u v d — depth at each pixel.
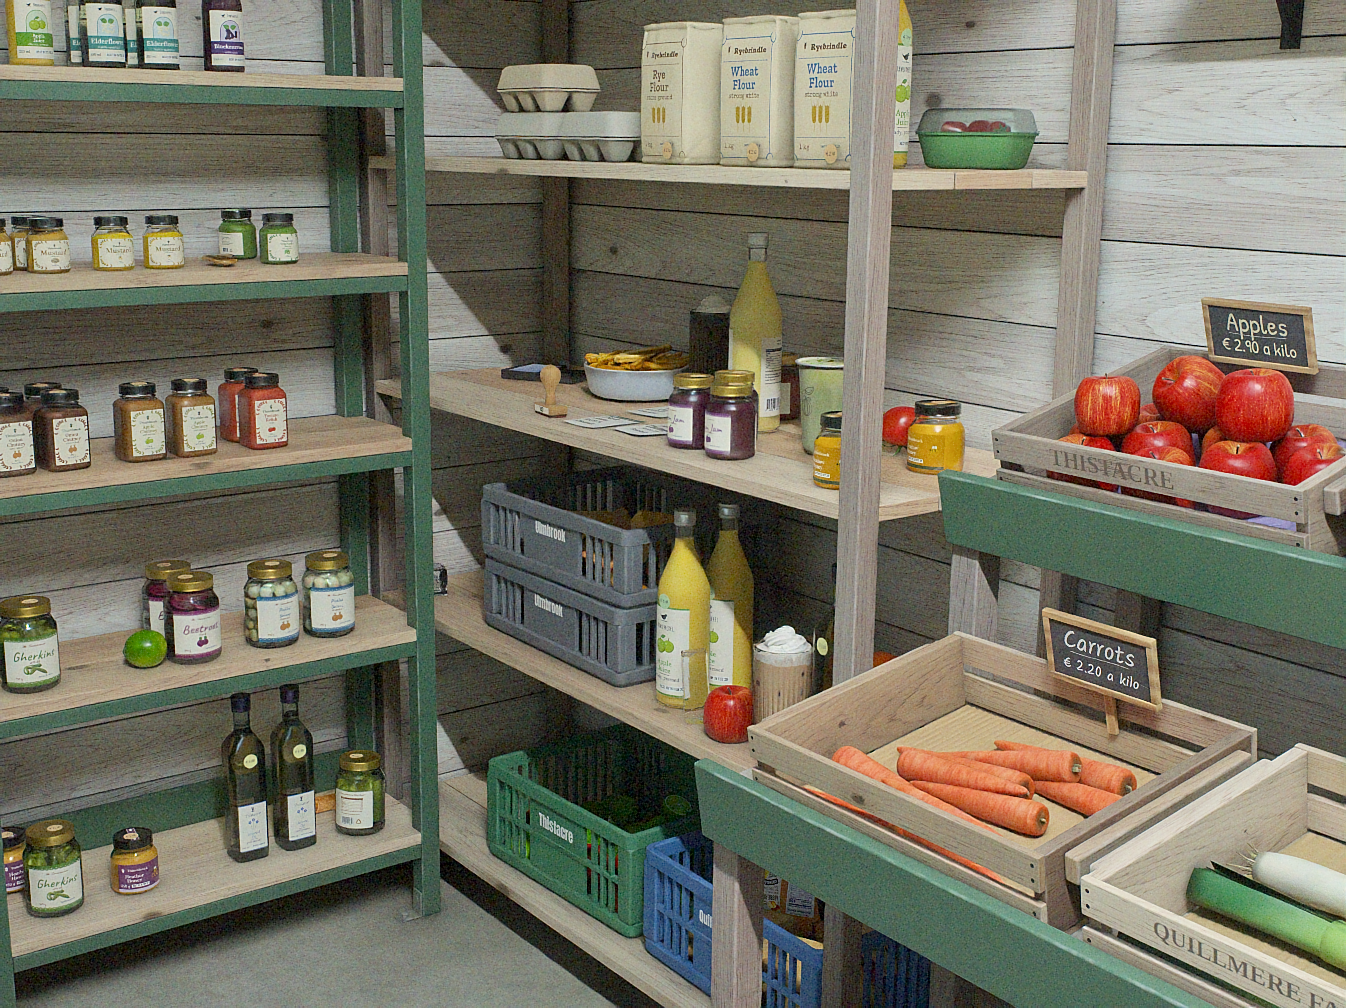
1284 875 1.342
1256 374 1.630
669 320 2.802
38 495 2.262
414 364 2.578
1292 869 1.340
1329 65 1.786
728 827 1.638
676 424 2.205
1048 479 1.698
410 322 2.561
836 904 1.523
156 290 2.310
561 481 2.727
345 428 2.684
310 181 2.724
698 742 2.186
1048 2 2.078
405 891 2.878
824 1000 2.025
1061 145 2.090
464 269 2.932
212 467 2.408
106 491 2.319
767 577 2.524
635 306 2.877
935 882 1.396
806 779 1.540
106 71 2.214
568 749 2.828
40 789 2.634
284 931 2.729
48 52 2.208
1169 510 1.579
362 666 2.895
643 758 2.878
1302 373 1.748
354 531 2.836
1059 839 1.337
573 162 2.263
